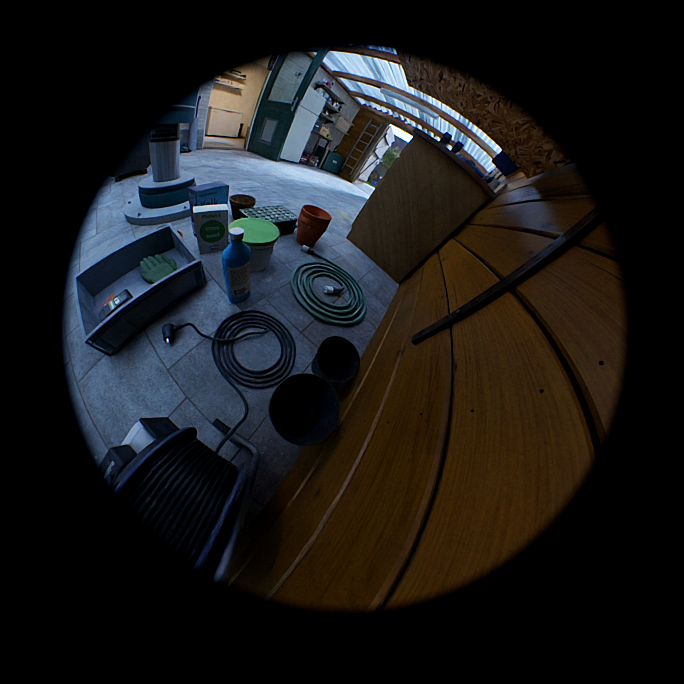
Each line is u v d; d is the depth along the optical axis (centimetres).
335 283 75.3
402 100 88.1
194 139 67.0
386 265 107.6
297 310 56.8
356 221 96.1
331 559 6.4
